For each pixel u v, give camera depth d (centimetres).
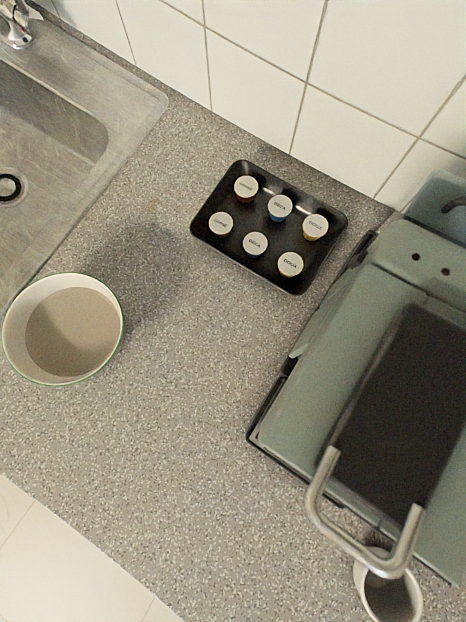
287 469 48.1
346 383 30.3
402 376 28.8
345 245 58.8
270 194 60.3
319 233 55.9
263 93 54.5
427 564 27.7
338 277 52.4
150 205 61.1
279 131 59.2
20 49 67.4
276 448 29.3
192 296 57.5
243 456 52.3
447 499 28.4
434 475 27.3
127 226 60.4
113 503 51.5
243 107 59.3
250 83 54.4
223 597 48.9
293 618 48.4
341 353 30.8
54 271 58.9
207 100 63.0
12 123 84.5
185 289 57.8
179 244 59.5
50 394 54.8
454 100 41.0
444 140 45.3
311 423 29.7
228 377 54.7
